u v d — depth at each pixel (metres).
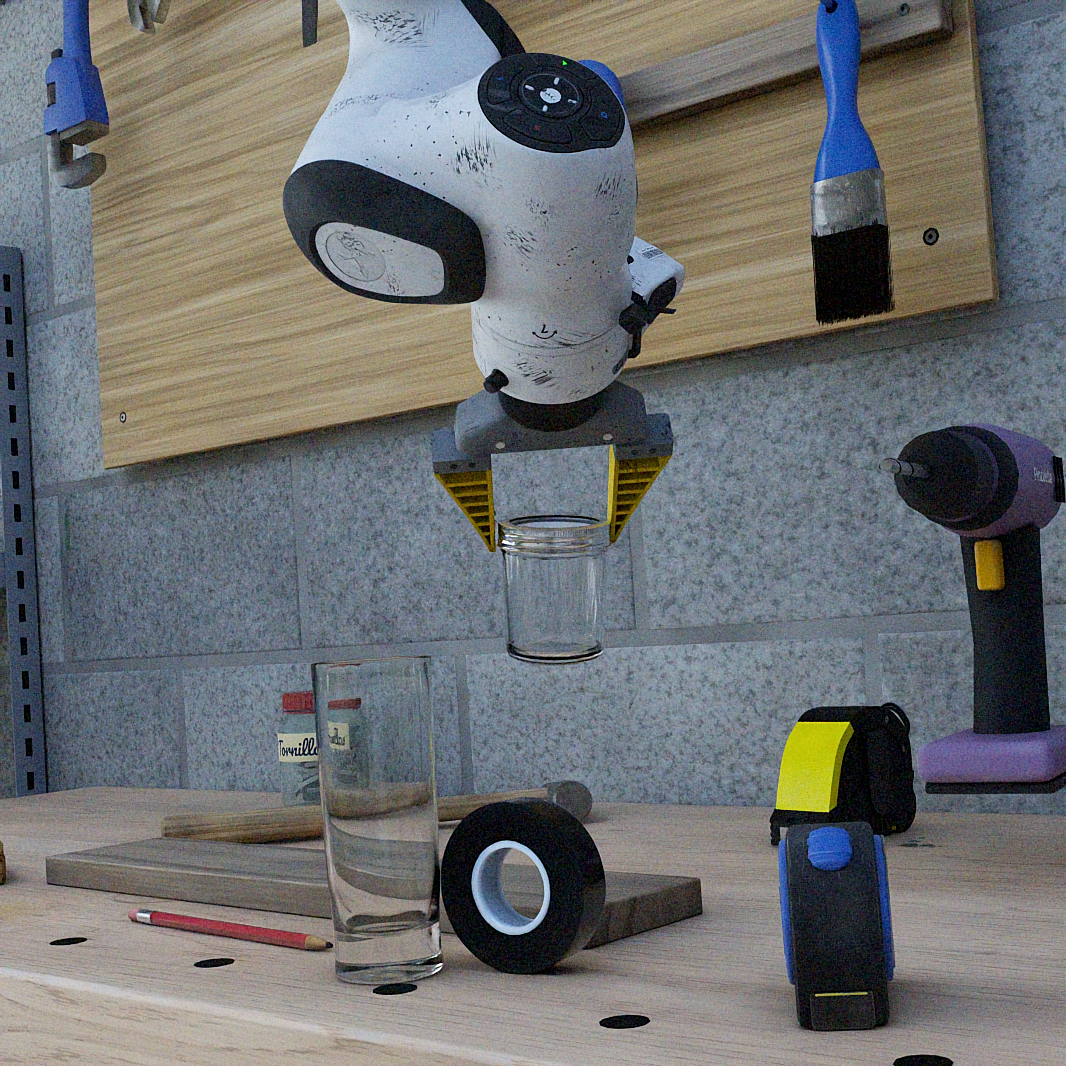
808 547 1.156
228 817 1.139
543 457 1.320
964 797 1.078
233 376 1.533
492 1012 0.606
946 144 1.053
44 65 1.800
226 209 1.540
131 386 1.640
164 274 1.604
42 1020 0.727
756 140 1.149
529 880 0.800
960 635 1.080
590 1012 0.596
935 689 1.092
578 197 0.750
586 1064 0.526
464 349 1.336
